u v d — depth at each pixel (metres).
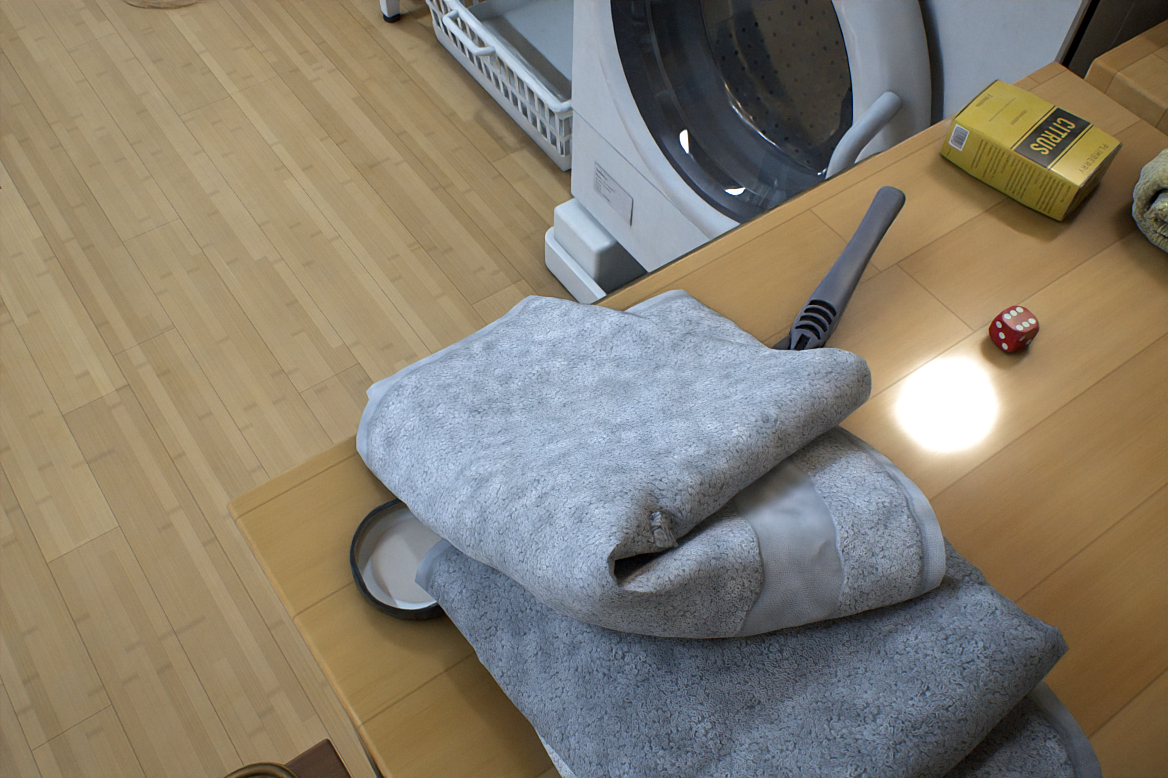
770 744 0.342
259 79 1.886
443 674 0.423
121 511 1.385
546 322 0.516
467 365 0.489
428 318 1.581
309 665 1.271
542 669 0.383
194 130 1.806
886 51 0.847
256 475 1.420
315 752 0.700
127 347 1.538
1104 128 0.619
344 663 0.424
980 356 0.520
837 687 0.354
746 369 0.432
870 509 0.375
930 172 0.595
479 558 0.394
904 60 0.850
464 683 0.421
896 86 0.860
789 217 0.572
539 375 0.476
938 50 0.866
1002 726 0.364
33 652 1.273
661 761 0.342
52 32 1.950
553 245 1.590
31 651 1.274
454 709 0.415
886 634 0.366
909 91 0.863
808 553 0.360
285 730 1.226
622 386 0.450
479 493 0.396
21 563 1.339
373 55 1.931
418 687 0.419
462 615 0.406
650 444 0.388
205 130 1.807
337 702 1.246
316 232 1.677
